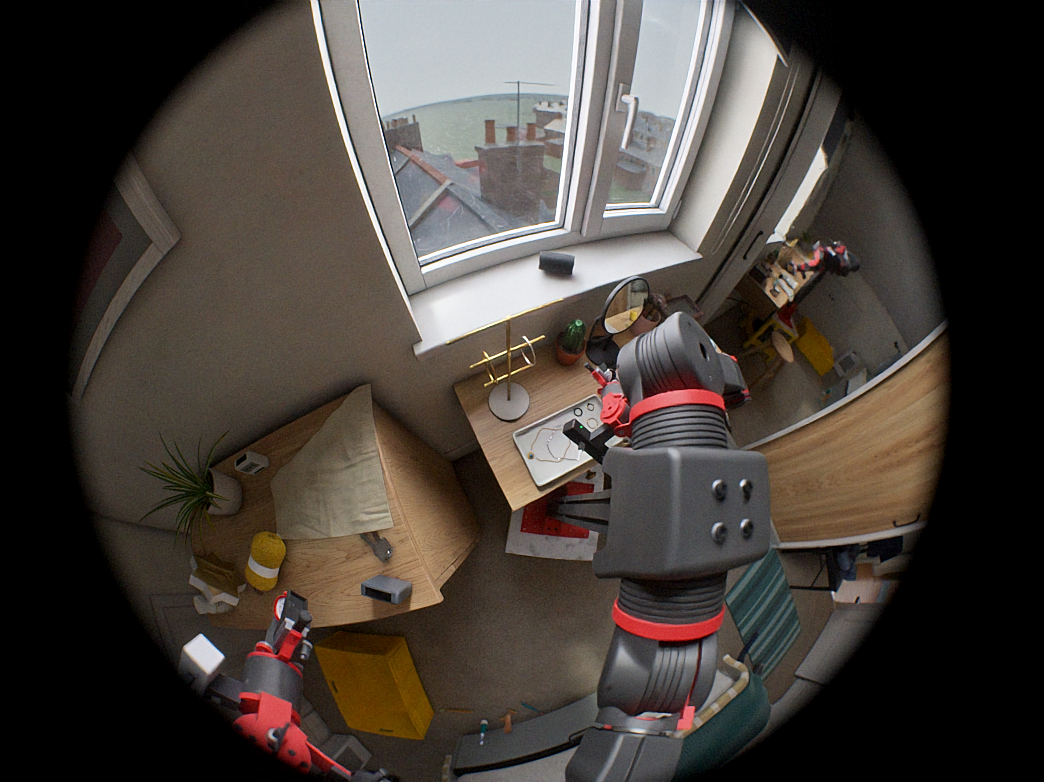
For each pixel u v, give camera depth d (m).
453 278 0.590
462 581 1.011
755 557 0.095
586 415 0.647
